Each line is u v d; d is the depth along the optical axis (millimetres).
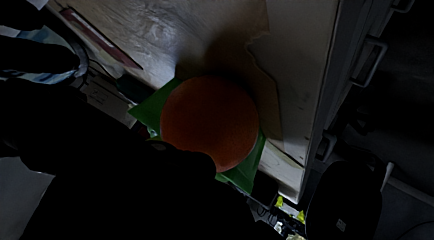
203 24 131
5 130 61
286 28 99
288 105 159
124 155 50
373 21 411
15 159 714
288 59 117
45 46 123
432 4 886
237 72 157
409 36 1039
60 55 122
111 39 265
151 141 105
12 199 760
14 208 778
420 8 921
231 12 108
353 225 1165
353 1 88
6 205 753
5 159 692
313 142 210
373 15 374
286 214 2237
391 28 1054
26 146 56
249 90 170
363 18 304
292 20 94
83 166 50
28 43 124
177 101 152
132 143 52
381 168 1208
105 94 607
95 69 601
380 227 2215
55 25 337
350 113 1527
